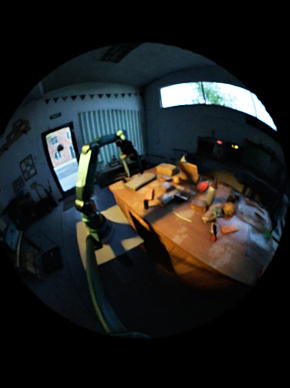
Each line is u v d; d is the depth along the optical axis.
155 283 0.650
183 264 0.371
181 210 0.451
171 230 0.361
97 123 1.970
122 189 0.678
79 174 0.286
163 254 0.525
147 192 0.594
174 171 0.815
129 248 0.357
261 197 0.804
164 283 0.634
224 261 0.172
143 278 0.720
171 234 0.344
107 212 0.560
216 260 0.193
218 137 1.443
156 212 0.461
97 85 1.206
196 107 1.414
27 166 1.006
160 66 0.697
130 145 0.398
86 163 0.274
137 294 0.540
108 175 2.971
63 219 1.518
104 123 2.099
